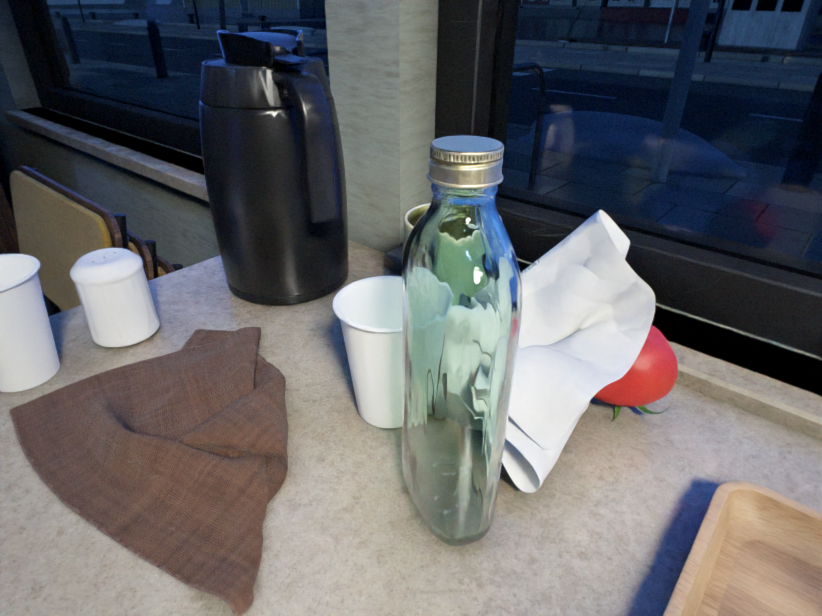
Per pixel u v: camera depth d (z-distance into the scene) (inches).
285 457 12.50
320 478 12.65
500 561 10.78
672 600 9.11
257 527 11.19
